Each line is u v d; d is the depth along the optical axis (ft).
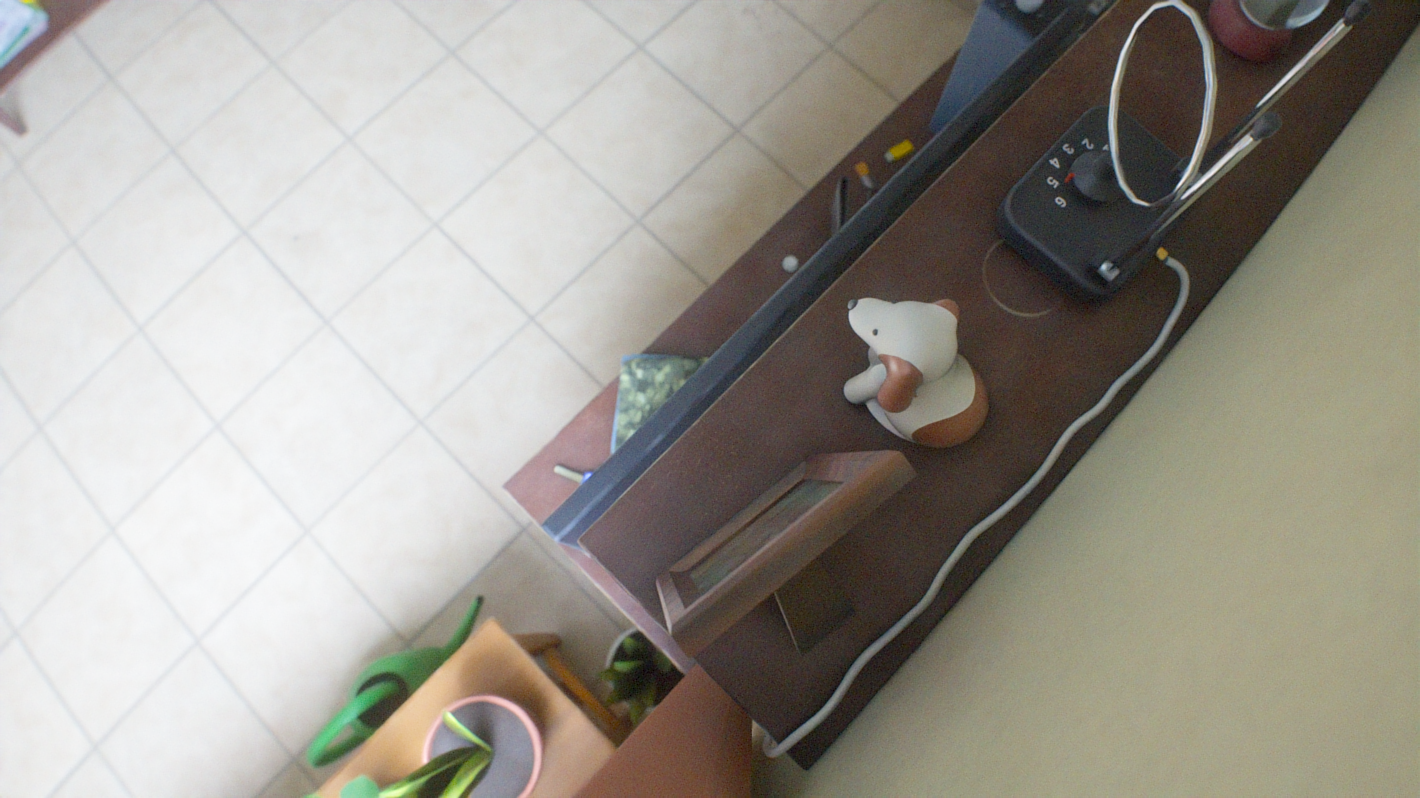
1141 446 1.431
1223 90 1.976
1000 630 1.293
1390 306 0.918
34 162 6.248
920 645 1.668
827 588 1.532
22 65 5.931
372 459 5.739
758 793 1.834
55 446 5.705
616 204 6.225
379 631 5.471
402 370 5.893
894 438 1.754
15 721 5.237
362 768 3.873
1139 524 1.128
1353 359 0.905
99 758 5.208
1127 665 0.824
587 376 5.910
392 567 5.571
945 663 1.409
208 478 5.681
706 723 1.522
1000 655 1.196
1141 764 0.657
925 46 6.604
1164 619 0.834
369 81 6.441
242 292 6.009
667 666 4.552
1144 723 0.705
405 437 5.785
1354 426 0.782
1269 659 0.615
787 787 1.650
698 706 1.687
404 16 6.590
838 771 1.430
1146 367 1.802
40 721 5.247
